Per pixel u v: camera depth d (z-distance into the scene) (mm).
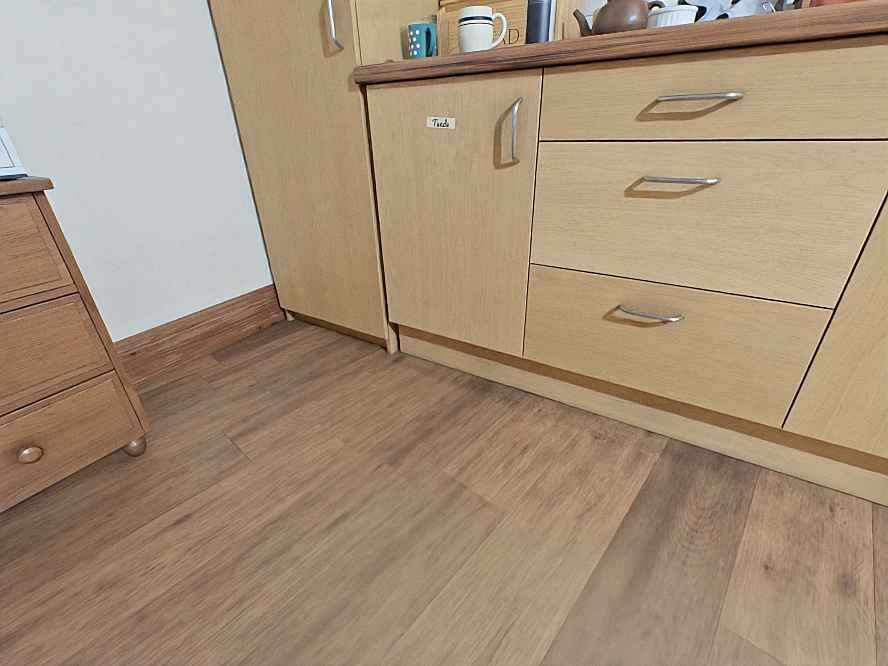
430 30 991
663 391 991
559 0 1052
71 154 1124
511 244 1055
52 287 836
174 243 1394
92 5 1092
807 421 850
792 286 773
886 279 699
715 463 1001
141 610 735
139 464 1057
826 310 760
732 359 880
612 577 761
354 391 1317
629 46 746
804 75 656
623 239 903
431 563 796
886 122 629
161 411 1254
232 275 1595
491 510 900
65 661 667
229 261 1572
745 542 815
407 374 1396
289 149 1354
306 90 1216
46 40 1036
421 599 737
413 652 664
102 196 1201
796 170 706
